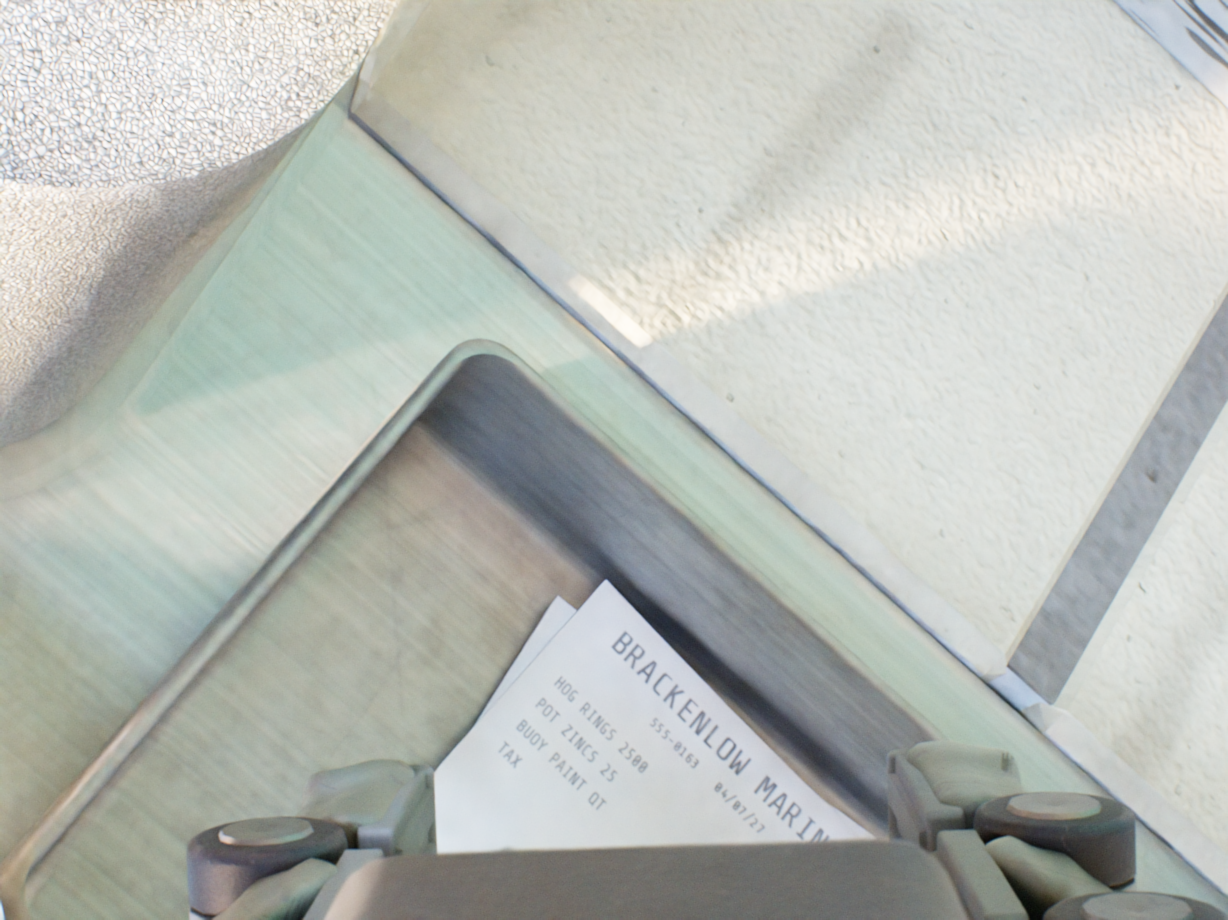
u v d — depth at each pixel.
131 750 0.327
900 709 0.385
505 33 0.443
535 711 0.387
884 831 0.411
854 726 0.395
